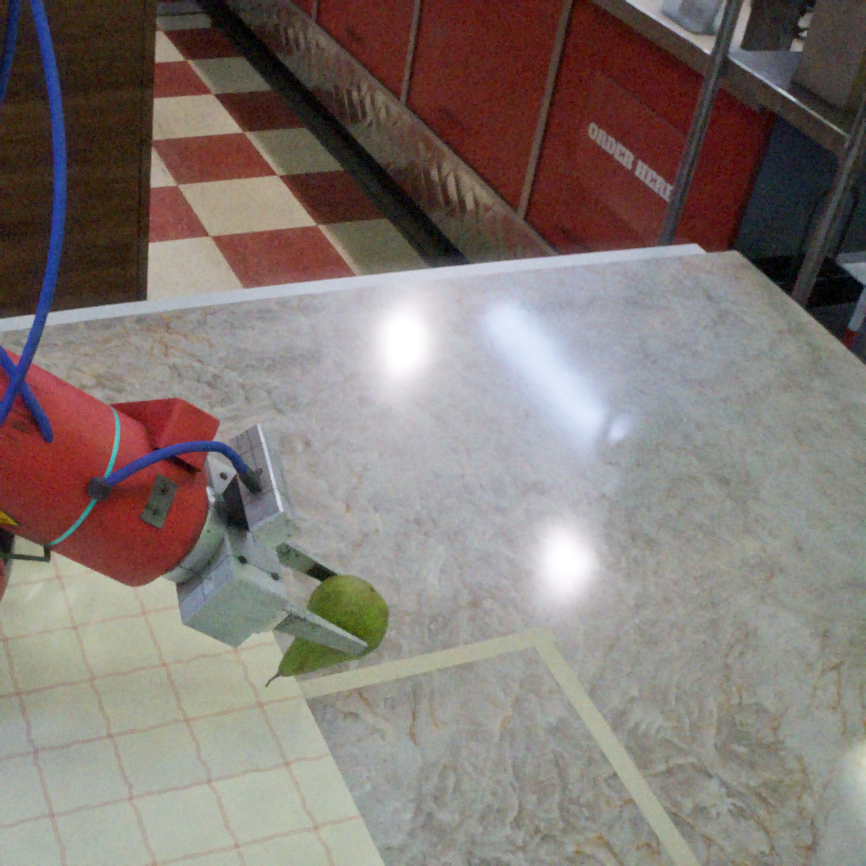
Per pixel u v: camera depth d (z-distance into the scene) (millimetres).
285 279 3097
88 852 899
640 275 1615
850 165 1556
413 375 1393
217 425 774
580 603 1138
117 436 739
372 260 3204
